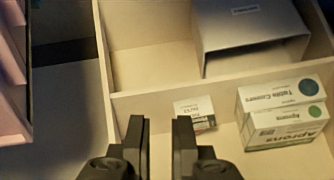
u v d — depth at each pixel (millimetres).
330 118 1537
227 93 1521
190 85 1460
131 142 145
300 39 1620
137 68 1915
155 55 1938
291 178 1547
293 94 1441
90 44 2032
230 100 1563
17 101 801
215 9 1658
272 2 1629
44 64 2010
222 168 129
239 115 1545
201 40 1600
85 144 1769
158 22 1849
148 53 1949
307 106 1426
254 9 1624
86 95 1894
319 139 1609
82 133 1798
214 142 1675
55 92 1926
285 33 1532
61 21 1958
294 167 1568
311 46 1621
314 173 1542
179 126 159
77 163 1729
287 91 1451
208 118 1468
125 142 145
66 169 1722
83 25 1991
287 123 1399
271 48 1802
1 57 699
